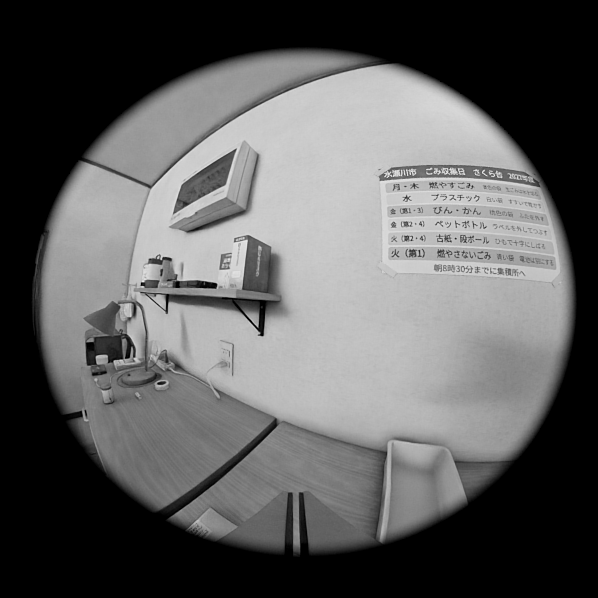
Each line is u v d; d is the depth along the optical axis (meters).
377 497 0.197
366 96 0.367
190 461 0.247
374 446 0.338
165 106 0.502
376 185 0.367
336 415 0.387
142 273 1.019
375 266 0.367
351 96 0.392
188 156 0.914
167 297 0.790
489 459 0.203
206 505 0.157
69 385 0.710
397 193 0.344
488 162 0.235
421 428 0.297
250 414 0.463
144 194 1.246
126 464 0.173
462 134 0.253
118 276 1.178
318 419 0.407
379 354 0.355
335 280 0.407
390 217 0.352
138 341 1.065
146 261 1.030
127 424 0.282
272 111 0.562
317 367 0.417
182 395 0.495
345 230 0.400
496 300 0.251
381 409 0.342
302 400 0.430
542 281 0.197
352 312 0.386
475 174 0.256
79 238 0.803
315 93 0.462
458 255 0.288
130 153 0.781
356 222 0.389
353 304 0.386
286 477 0.253
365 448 0.340
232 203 0.512
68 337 0.770
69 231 0.709
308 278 0.439
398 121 0.330
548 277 0.188
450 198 0.290
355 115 0.388
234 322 0.552
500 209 0.237
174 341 0.751
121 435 0.239
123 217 1.122
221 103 0.588
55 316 0.674
